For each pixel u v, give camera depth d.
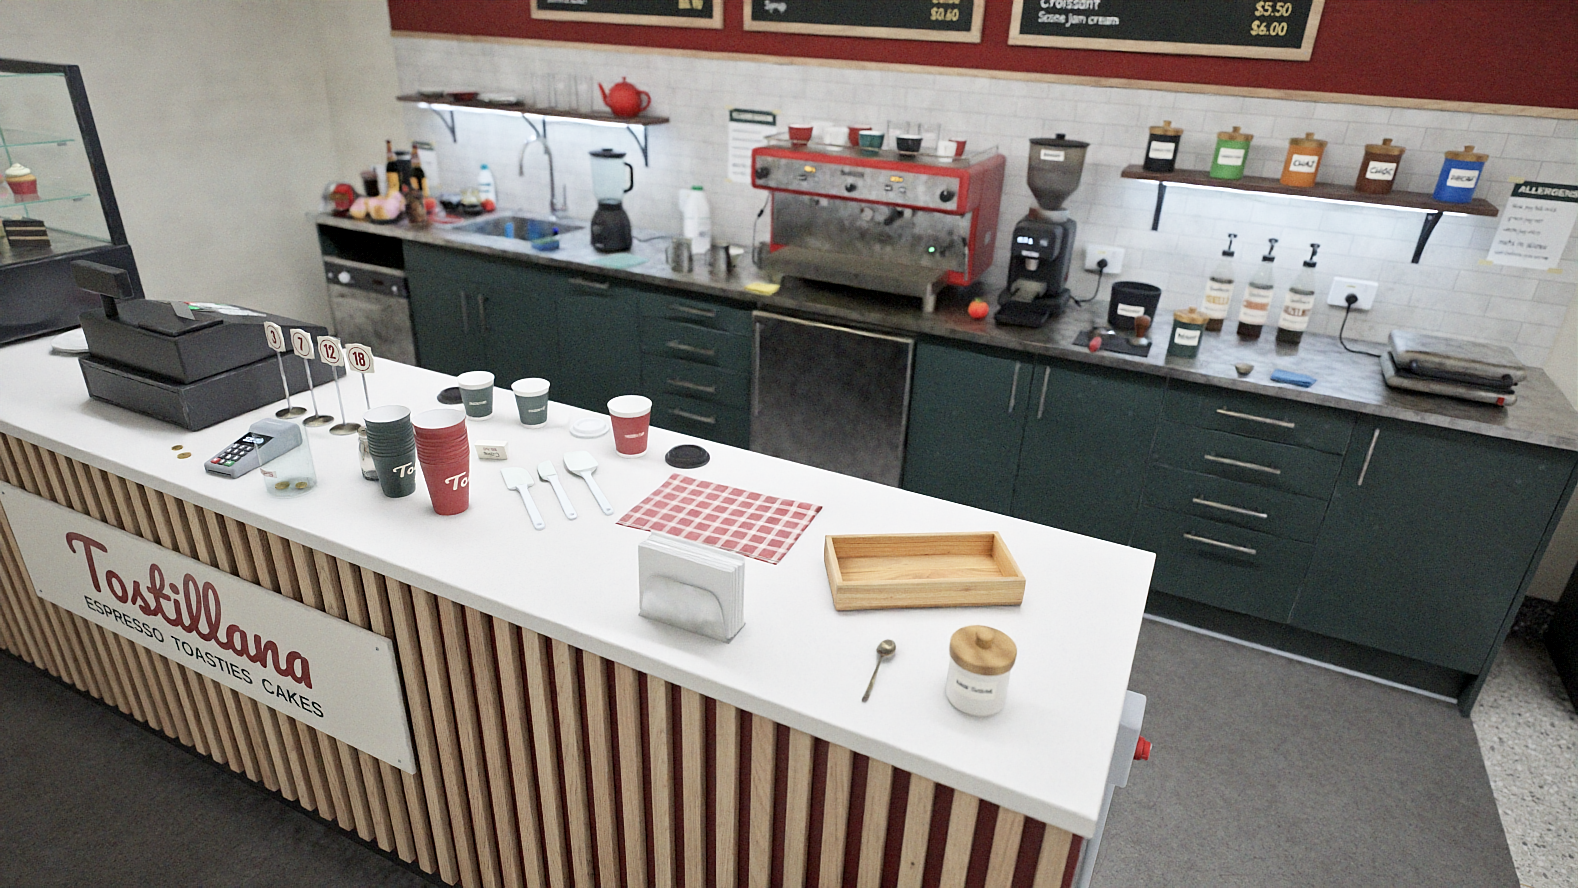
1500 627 2.521
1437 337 2.560
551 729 1.535
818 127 3.136
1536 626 2.990
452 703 1.653
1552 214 2.577
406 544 1.558
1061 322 2.944
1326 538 2.628
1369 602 2.643
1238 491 2.686
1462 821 2.296
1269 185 2.686
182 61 3.821
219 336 1.927
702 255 3.545
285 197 4.369
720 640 1.353
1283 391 2.492
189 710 2.107
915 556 1.570
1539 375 2.666
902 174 2.822
